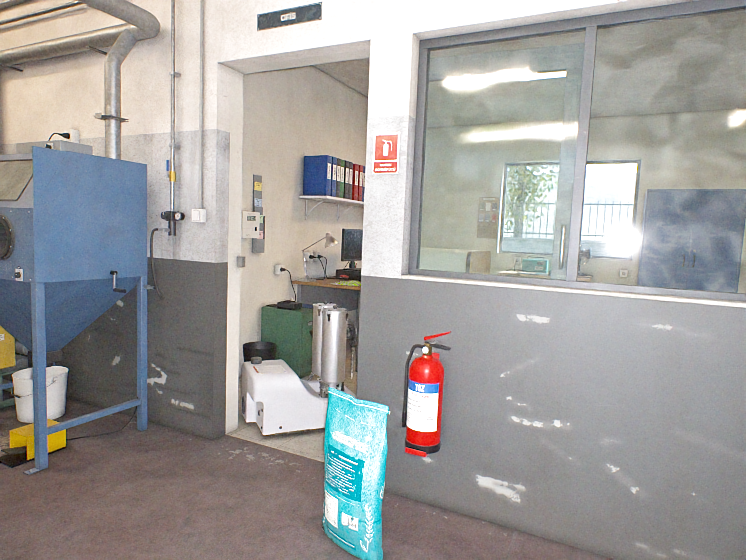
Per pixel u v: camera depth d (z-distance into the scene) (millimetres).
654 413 1792
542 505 1991
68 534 1890
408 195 2205
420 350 2183
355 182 4873
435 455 2183
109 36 2767
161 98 2781
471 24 1995
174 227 2742
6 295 2480
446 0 2031
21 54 3137
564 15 1881
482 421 2079
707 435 1724
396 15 2131
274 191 4190
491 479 2078
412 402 2034
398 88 2149
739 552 1705
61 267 2373
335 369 3002
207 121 2642
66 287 2435
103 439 2729
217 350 2754
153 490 2228
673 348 1753
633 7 1794
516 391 2008
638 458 1825
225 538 1907
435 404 2017
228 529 1964
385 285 2238
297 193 4485
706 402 1719
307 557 1816
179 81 2713
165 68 2753
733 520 1706
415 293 2176
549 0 1858
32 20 3254
